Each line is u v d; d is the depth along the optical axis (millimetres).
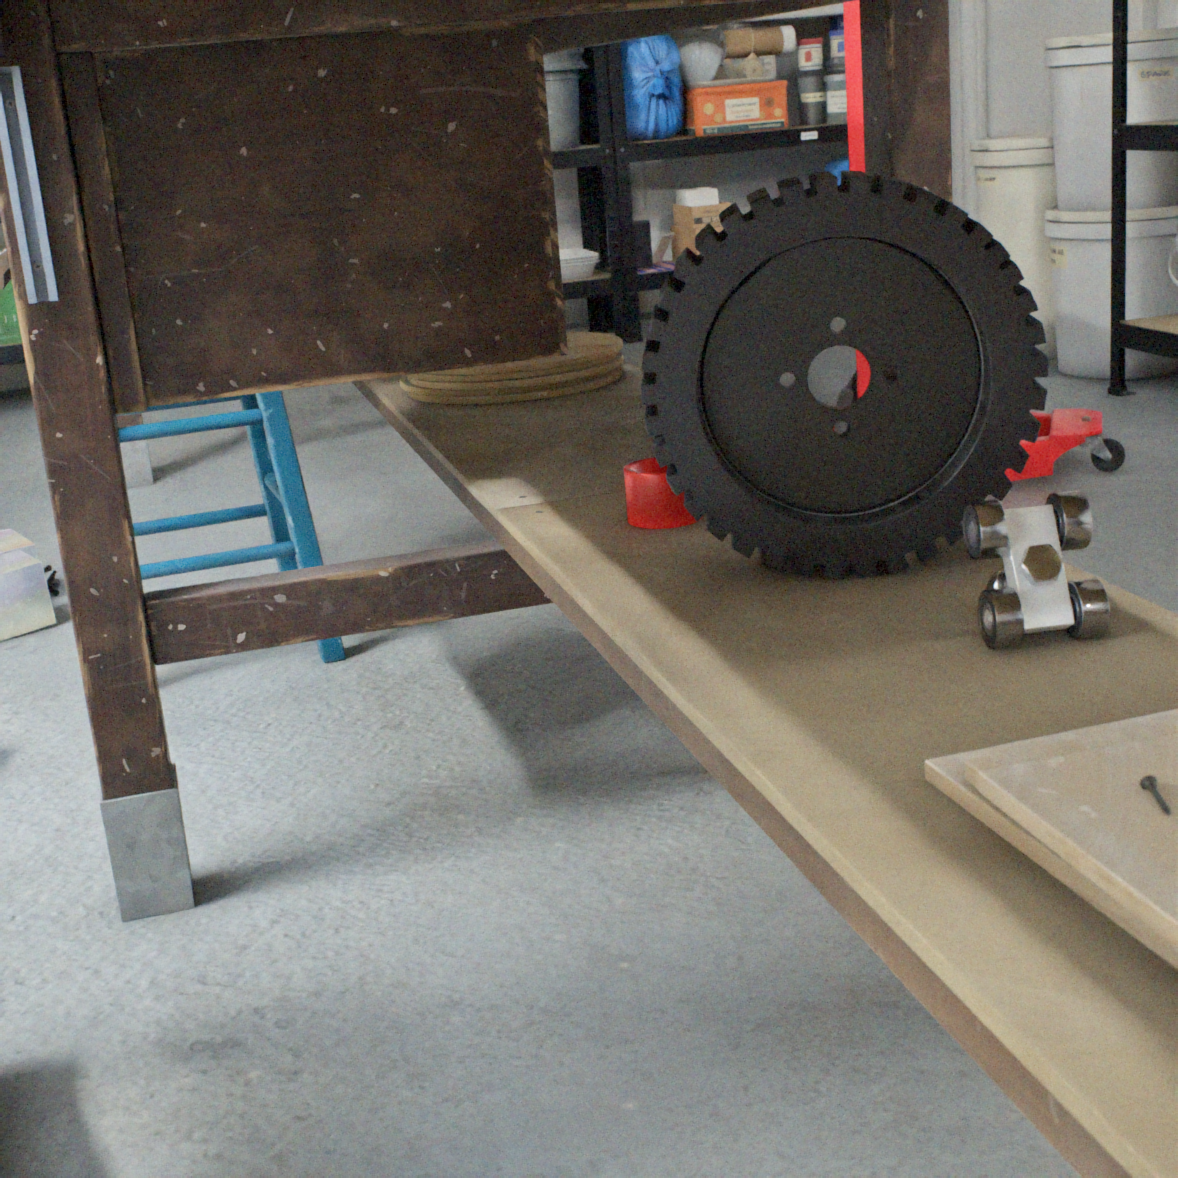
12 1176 1251
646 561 1403
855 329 1281
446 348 1633
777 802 933
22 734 2175
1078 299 3853
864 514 1319
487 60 1576
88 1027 1450
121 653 1573
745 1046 1338
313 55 1534
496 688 2194
